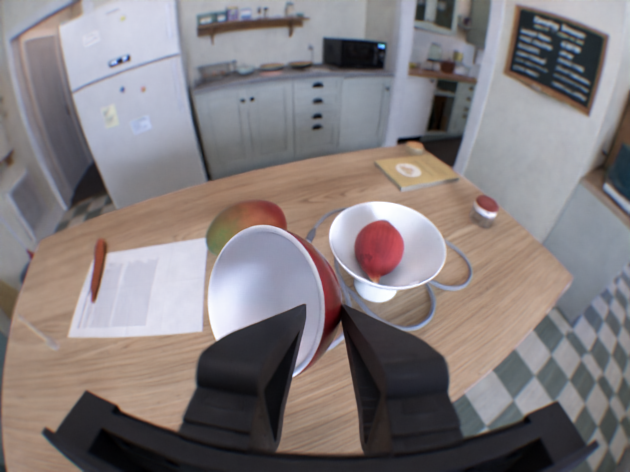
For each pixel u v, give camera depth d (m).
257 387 0.062
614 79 0.531
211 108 1.742
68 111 2.093
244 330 0.089
